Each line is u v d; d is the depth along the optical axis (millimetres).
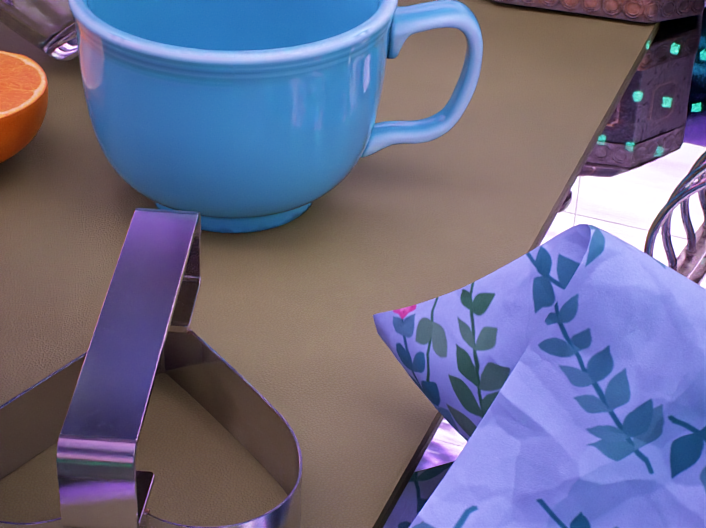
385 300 575
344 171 597
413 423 518
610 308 412
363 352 549
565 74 731
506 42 756
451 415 480
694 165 584
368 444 508
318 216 621
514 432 436
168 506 481
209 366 507
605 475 434
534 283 435
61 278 578
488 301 451
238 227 606
